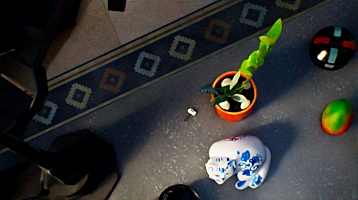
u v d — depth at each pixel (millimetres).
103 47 1928
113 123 997
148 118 984
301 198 878
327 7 974
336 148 891
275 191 891
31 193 932
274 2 1825
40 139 1021
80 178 891
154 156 958
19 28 1759
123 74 1868
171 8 1915
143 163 959
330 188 872
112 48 1918
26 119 587
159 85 1001
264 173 881
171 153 953
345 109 825
